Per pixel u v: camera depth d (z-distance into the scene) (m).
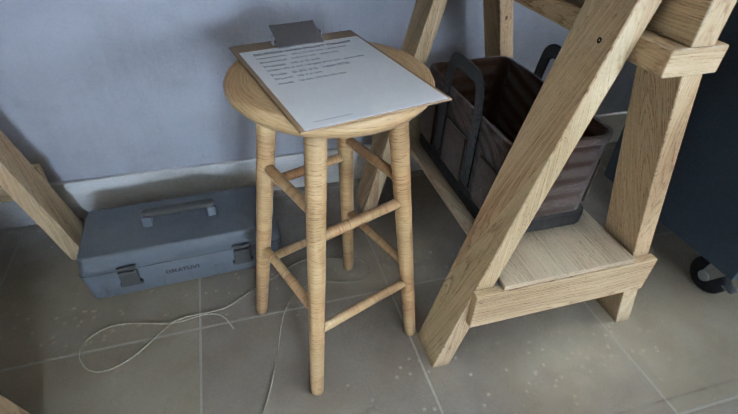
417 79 0.701
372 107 0.624
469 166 0.997
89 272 1.066
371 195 1.380
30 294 1.131
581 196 0.980
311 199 0.705
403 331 1.079
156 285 1.154
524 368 1.015
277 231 1.180
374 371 0.997
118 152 1.281
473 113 0.953
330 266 1.234
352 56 0.766
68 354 1.008
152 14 1.103
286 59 0.746
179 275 1.156
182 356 1.011
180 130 1.292
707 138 1.086
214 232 1.132
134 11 1.089
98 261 1.060
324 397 0.947
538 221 0.975
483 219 0.864
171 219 1.165
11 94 1.122
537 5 0.821
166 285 1.165
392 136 0.756
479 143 0.958
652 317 1.138
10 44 1.061
